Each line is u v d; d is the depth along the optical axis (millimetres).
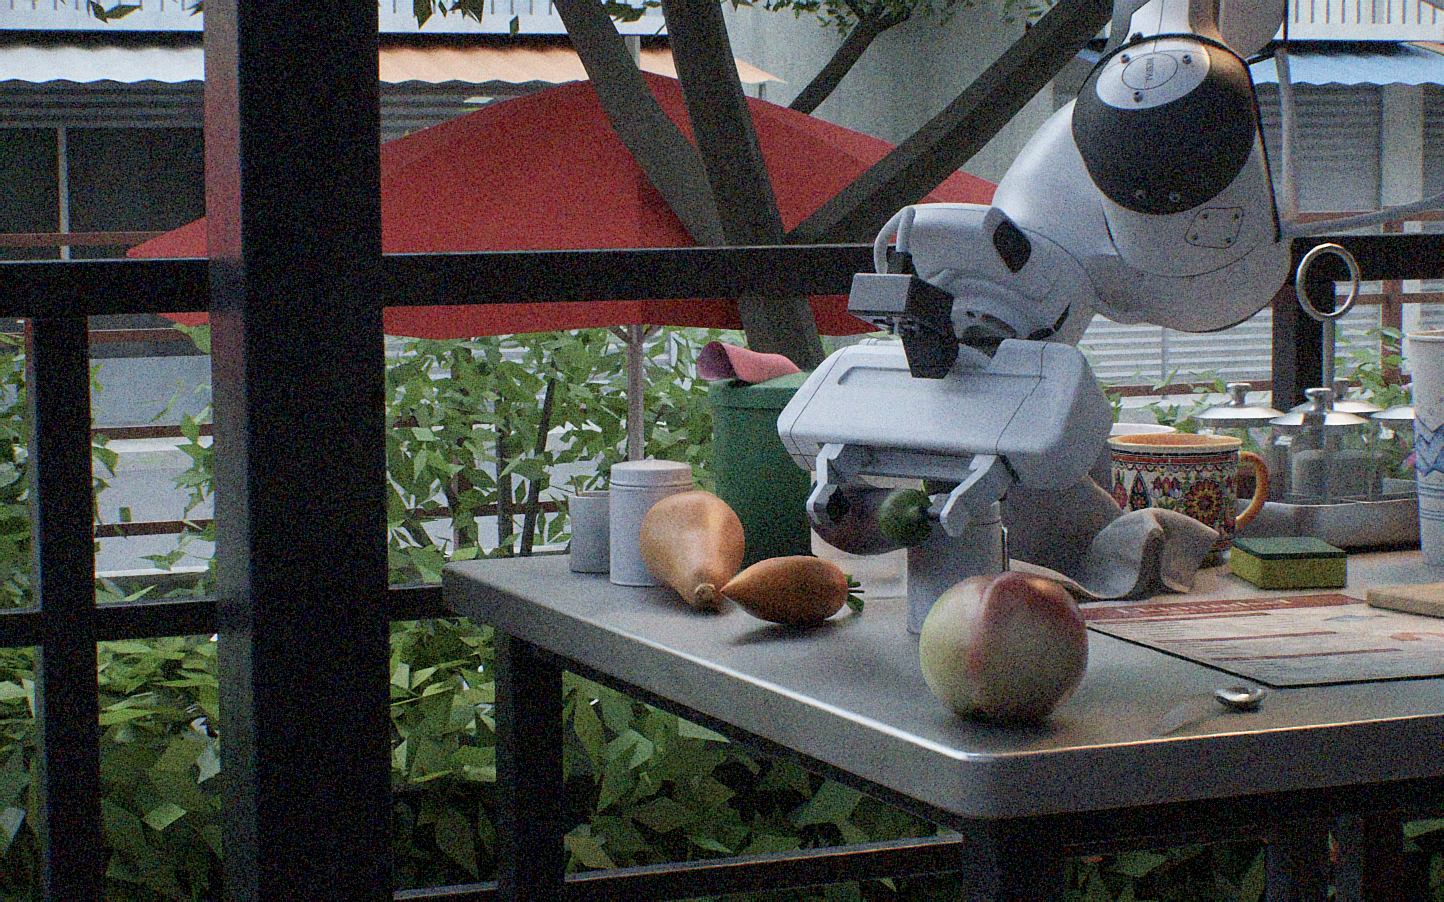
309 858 2224
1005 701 1562
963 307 1821
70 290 2294
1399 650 1803
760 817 3806
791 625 1919
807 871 2577
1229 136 1738
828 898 3803
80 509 2311
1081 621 1577
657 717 3664
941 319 1767
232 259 2196
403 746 3887
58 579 2309
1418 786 1647
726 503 2188
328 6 2176
